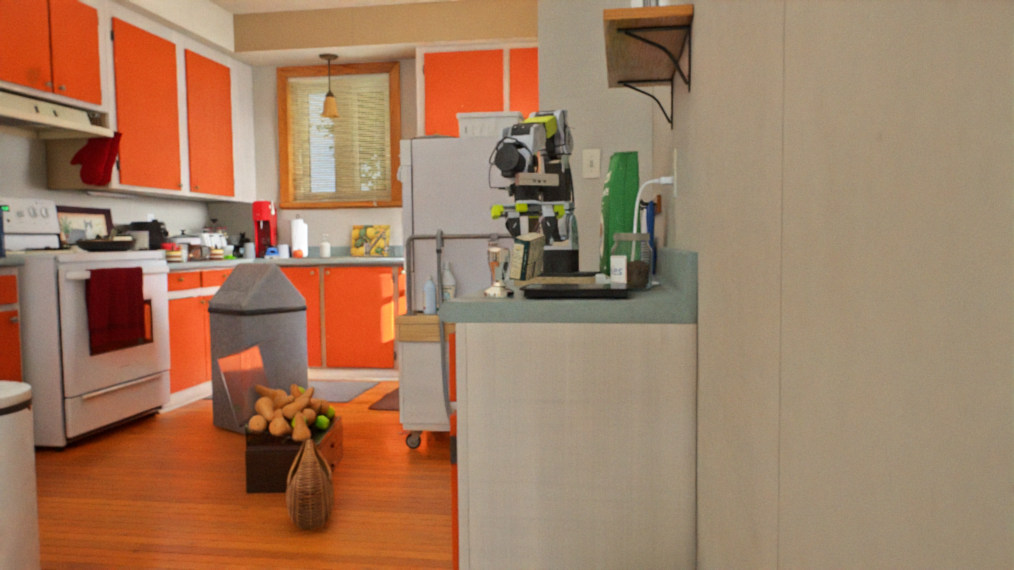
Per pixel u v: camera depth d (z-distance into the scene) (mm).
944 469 298
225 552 2249
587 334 1265
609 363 1263
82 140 4064
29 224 3890
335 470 3048
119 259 3669
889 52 358
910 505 333
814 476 497
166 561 2190
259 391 3027
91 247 3706
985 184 264
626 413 1264
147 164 4328
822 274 477
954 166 289
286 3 4943
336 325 5046
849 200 420
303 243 5497
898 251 347
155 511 2602
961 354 283
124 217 4757
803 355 526
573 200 1845
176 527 2453
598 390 1269
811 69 503
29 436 1814
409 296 3259
